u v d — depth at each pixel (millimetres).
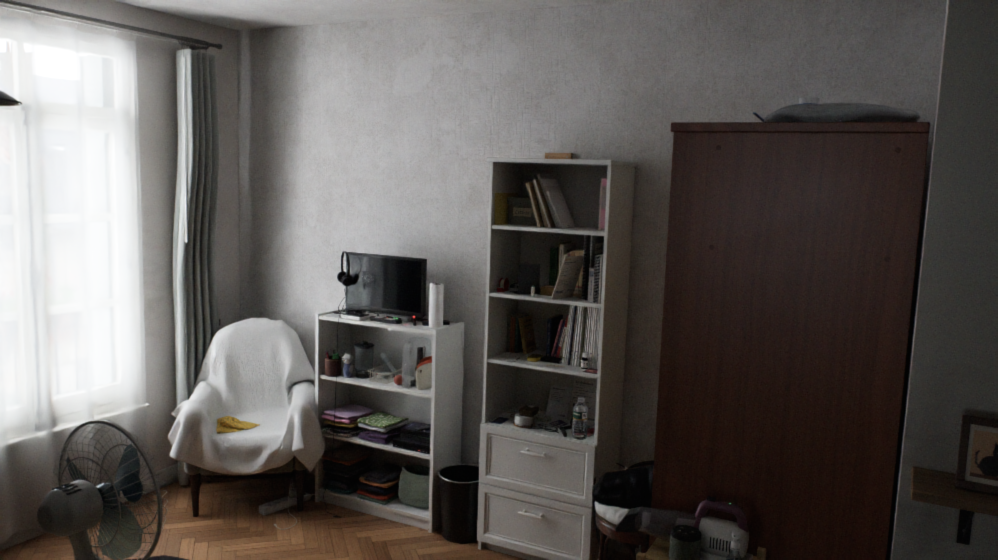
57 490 1837
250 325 4520
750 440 2056
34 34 3612
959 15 1596
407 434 4129
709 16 3479
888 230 1860
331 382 4396
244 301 4919
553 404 3939
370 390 4484
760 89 3413
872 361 1904
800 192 1940
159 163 4323
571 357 3680
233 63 4723
